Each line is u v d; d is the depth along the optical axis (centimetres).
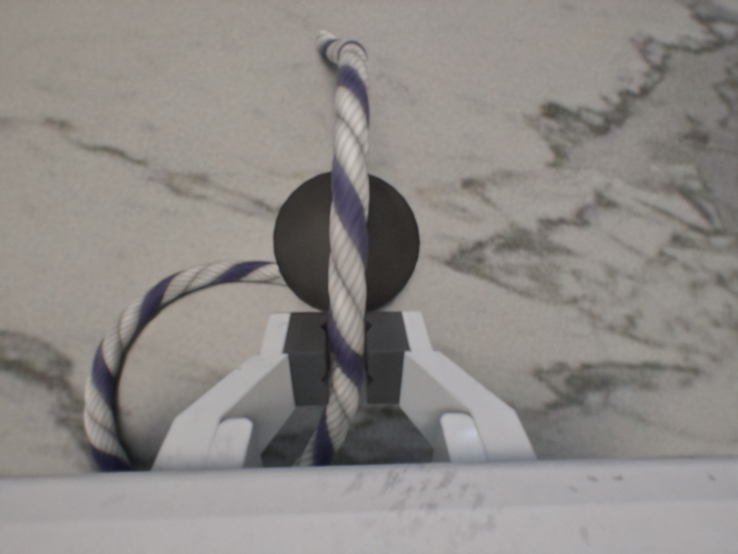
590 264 16.5
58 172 15.2
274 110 16.4
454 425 6.1
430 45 17.5
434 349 15.4
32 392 14.0
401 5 17.7
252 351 14.8
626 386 15.8
